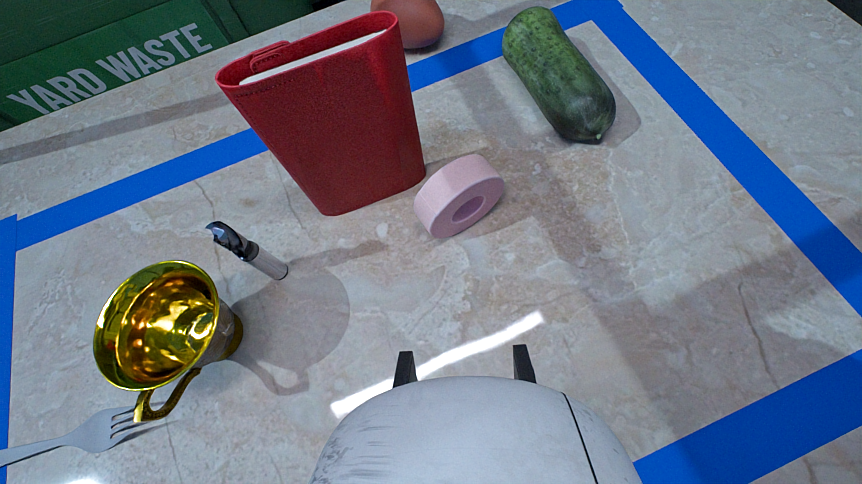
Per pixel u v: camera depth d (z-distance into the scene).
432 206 0.264
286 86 0.200
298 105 0.214
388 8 0.356
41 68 0.470
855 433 0.237
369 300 0.302
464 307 0.292
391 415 0.080
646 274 0.288
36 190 0.380
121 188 0.370
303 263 0.320
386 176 0.306
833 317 0.264
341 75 0.207
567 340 0.275
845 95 0.329
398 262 0.311
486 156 0.342
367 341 0.289
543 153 0.337
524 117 0.354
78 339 0.314
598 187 0.319
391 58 0.212
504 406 0.077
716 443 0.242
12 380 0.306
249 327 0.303
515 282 0.295
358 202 0.325
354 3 0.440
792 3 0.375
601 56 0.373
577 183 0.323
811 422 0.241
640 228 0.302
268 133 0.227
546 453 0.068
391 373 0.279
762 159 0.314
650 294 0.282
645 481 0.238
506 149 0.343
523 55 0.334
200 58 0.430
